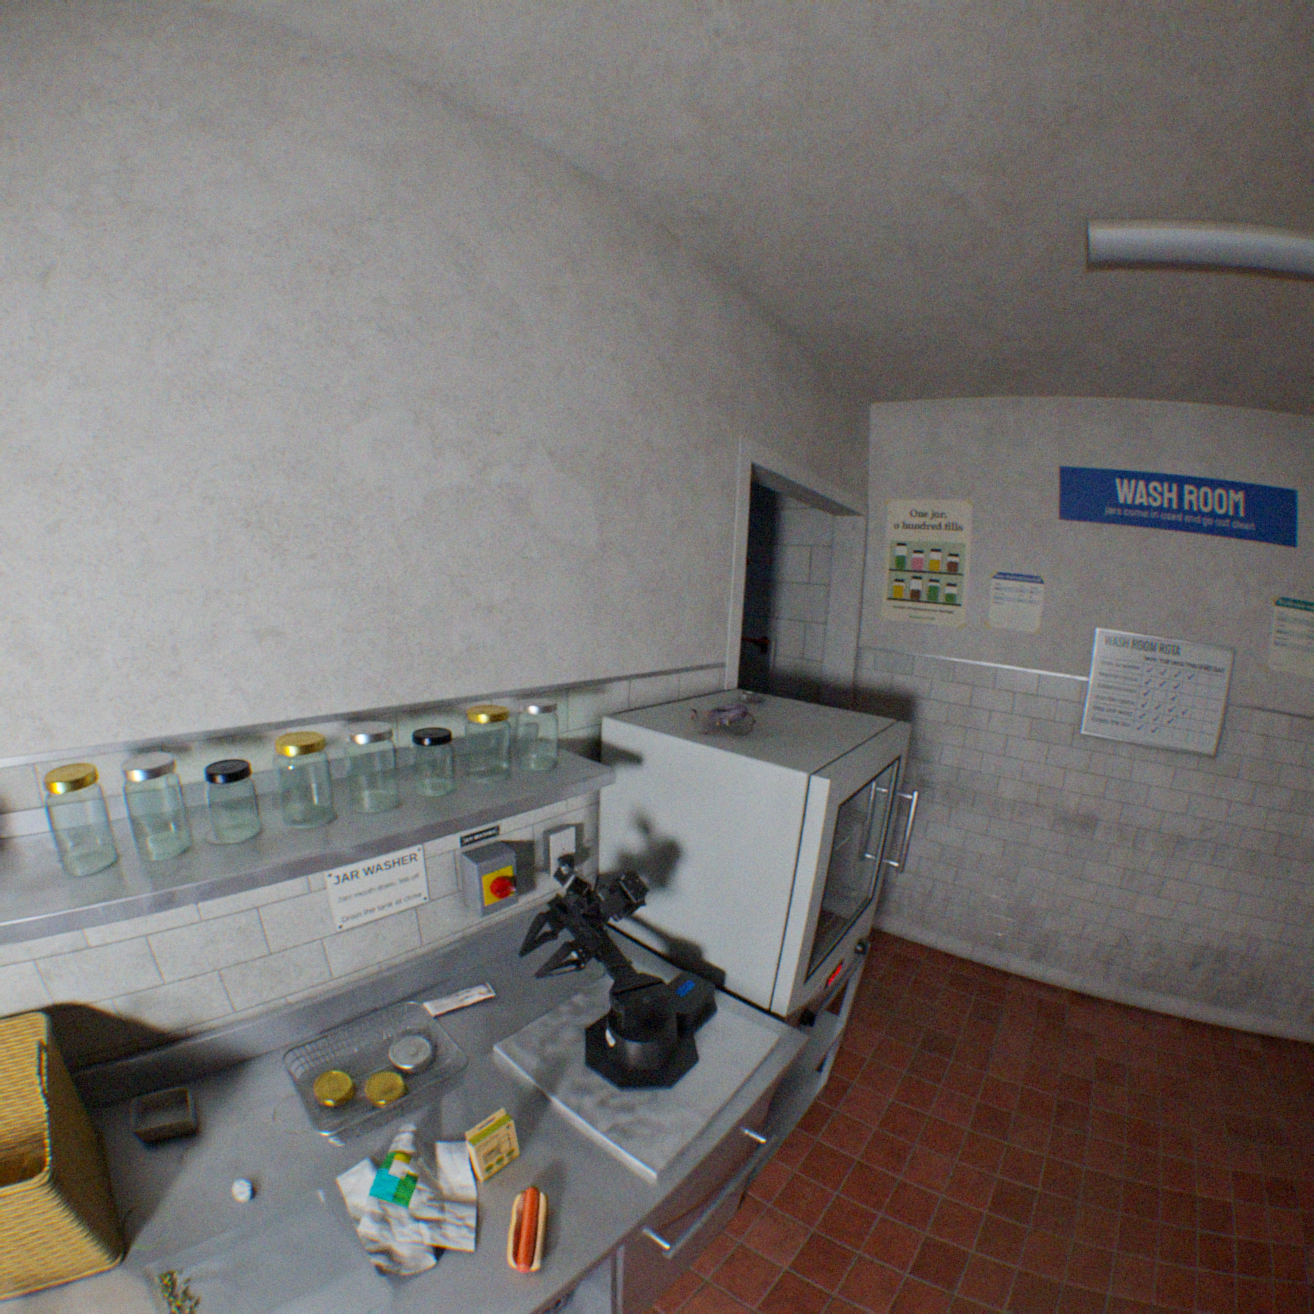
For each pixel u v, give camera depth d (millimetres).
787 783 924
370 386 727
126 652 514
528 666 1082
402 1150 526
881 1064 1660
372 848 615
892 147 750
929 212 938
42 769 420
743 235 1177
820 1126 1397
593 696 1234
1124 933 1749
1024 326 1348
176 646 571
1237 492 1346
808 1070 1278
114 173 304
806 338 1784
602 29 517
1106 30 286
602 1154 618
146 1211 293
